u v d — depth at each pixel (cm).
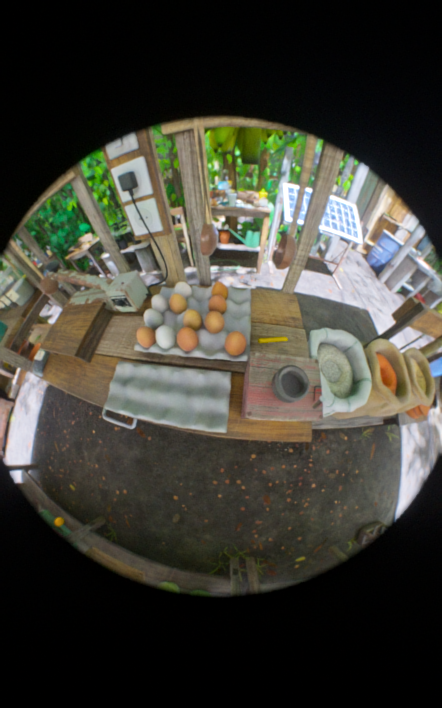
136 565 33.8
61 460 77.5
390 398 29.3
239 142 17.0
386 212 116.2
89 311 31.1
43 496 45.0
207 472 82.3
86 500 64.8
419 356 35.3
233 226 171.9
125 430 94.5
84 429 92.9
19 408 95.3
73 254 131.2
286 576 36.2
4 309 34.0
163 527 62.4
